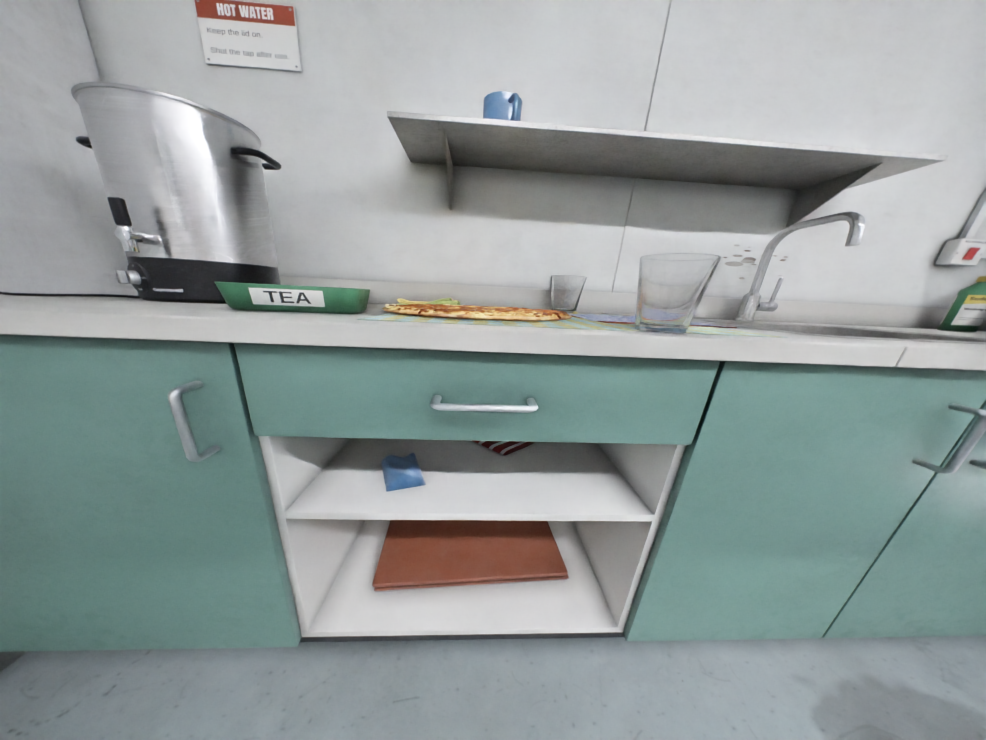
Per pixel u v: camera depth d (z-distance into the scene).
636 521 0.606
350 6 0.707
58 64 0.660
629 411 0.452
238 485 0.468
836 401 0.460
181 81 0.740
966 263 0.936
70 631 0.563
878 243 0.939
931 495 0.534
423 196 0.845
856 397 0.459
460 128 0.637
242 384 0.422
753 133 0.826
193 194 0.546
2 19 0.582
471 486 0.607
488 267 0.916
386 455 0.706
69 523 0.480
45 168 0.650
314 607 0.639
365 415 0.436
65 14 0.666
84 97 0.487
